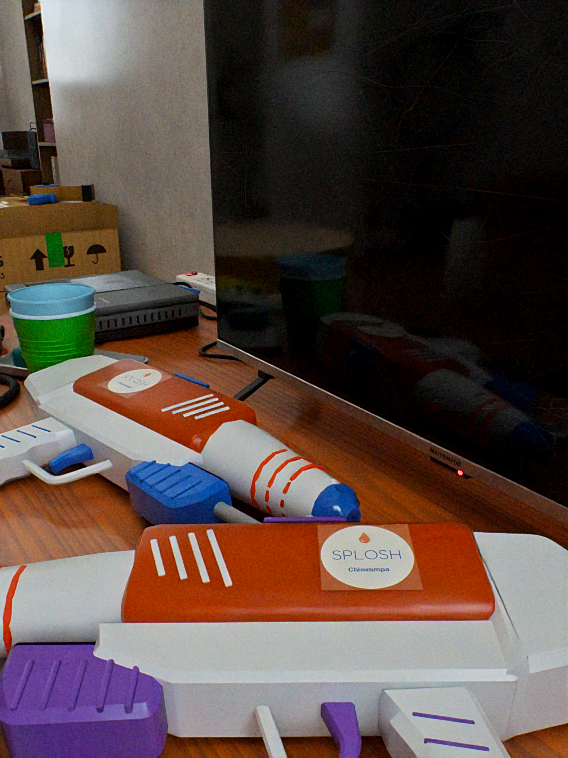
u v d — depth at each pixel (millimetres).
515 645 371
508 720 378
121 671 370
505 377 521
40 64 4255
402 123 559
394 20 545
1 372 971
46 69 4179
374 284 625
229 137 784
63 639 409
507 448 533
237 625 391
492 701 370
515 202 484
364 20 573
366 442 757
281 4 660
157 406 661
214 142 814
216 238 854
